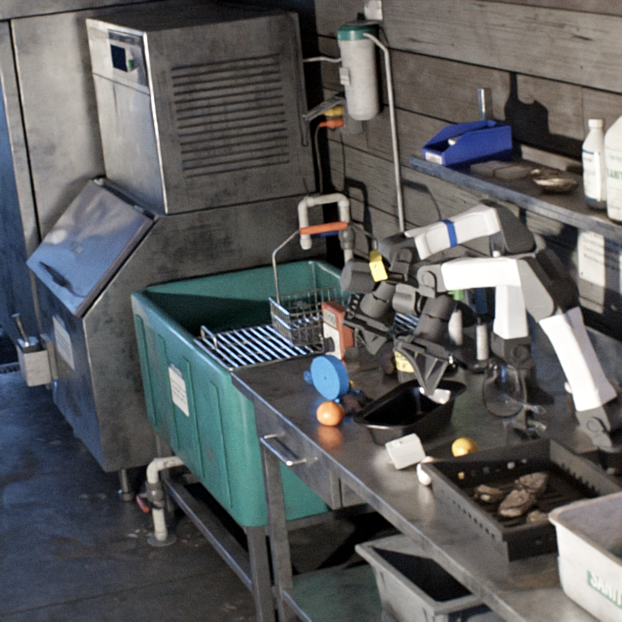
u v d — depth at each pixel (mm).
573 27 3405
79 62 5434
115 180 5335
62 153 5490
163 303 4686
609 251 3439
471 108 3976
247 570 4104
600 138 2958
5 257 6052
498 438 3065
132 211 4884
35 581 4434
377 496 2843
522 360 3244
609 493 2645
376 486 2888
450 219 3174
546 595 2384
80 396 5046
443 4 4011
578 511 2373
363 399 3368
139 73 4714
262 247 4875
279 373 3596
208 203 4799
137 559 4527
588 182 2994
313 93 5055
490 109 3647
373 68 4442
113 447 4871
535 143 3683
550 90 3563
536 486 2745
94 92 5476
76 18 5395
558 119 3554
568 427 3084
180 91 4690
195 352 4036
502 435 3078
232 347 4114
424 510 2758
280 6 5193
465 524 2681
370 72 4437
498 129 3497
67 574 4465
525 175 3354
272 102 4789
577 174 3519
